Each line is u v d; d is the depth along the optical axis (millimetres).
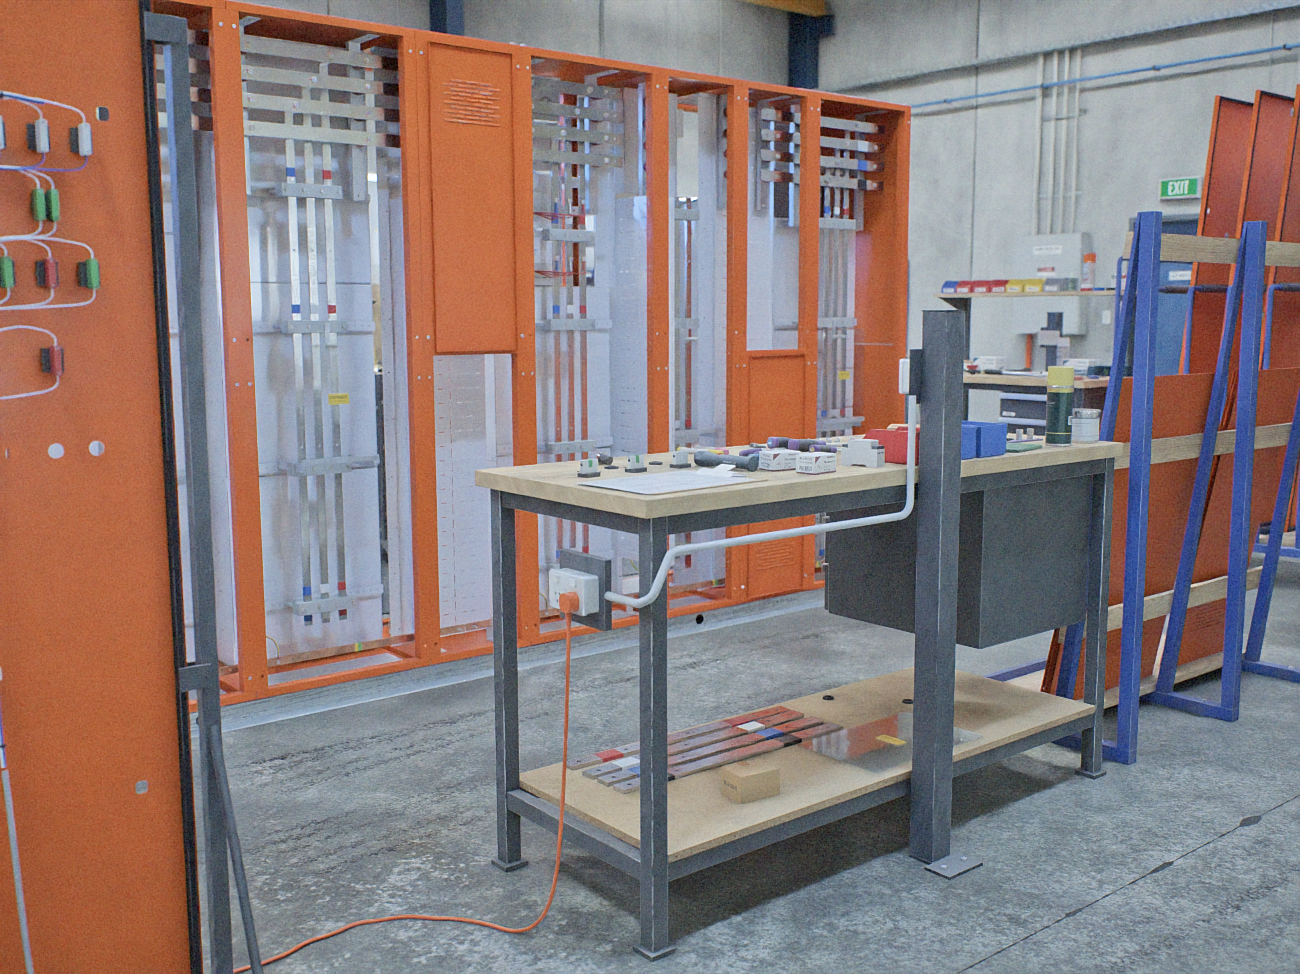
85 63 1946
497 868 2878
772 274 5465
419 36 4019
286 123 3926
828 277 5506
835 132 5864
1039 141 11809
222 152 3667
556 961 2464
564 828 2680
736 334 5002
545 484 2583
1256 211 5926
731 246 4956
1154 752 3627
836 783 2845
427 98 4057
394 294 4300
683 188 13247
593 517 2506
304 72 3894
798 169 5366
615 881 2811
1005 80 12087
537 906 2693
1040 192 11898
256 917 2647
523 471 2764
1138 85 11063
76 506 2001
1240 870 2858
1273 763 3536
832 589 3476
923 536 2820
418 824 3128
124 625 2066
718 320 5213
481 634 4650
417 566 4212
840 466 2839
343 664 4245
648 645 2398
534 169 4653
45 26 1906
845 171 5507
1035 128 11813
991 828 3094
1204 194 5946
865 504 2740
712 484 2514
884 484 2752
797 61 14001
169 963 2169
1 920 1992
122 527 2049
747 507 2518
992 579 3119
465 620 4587
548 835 3060
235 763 3557
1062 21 11573
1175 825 3110
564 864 2898
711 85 4966
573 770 2929
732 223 4940
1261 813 3183
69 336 1970
